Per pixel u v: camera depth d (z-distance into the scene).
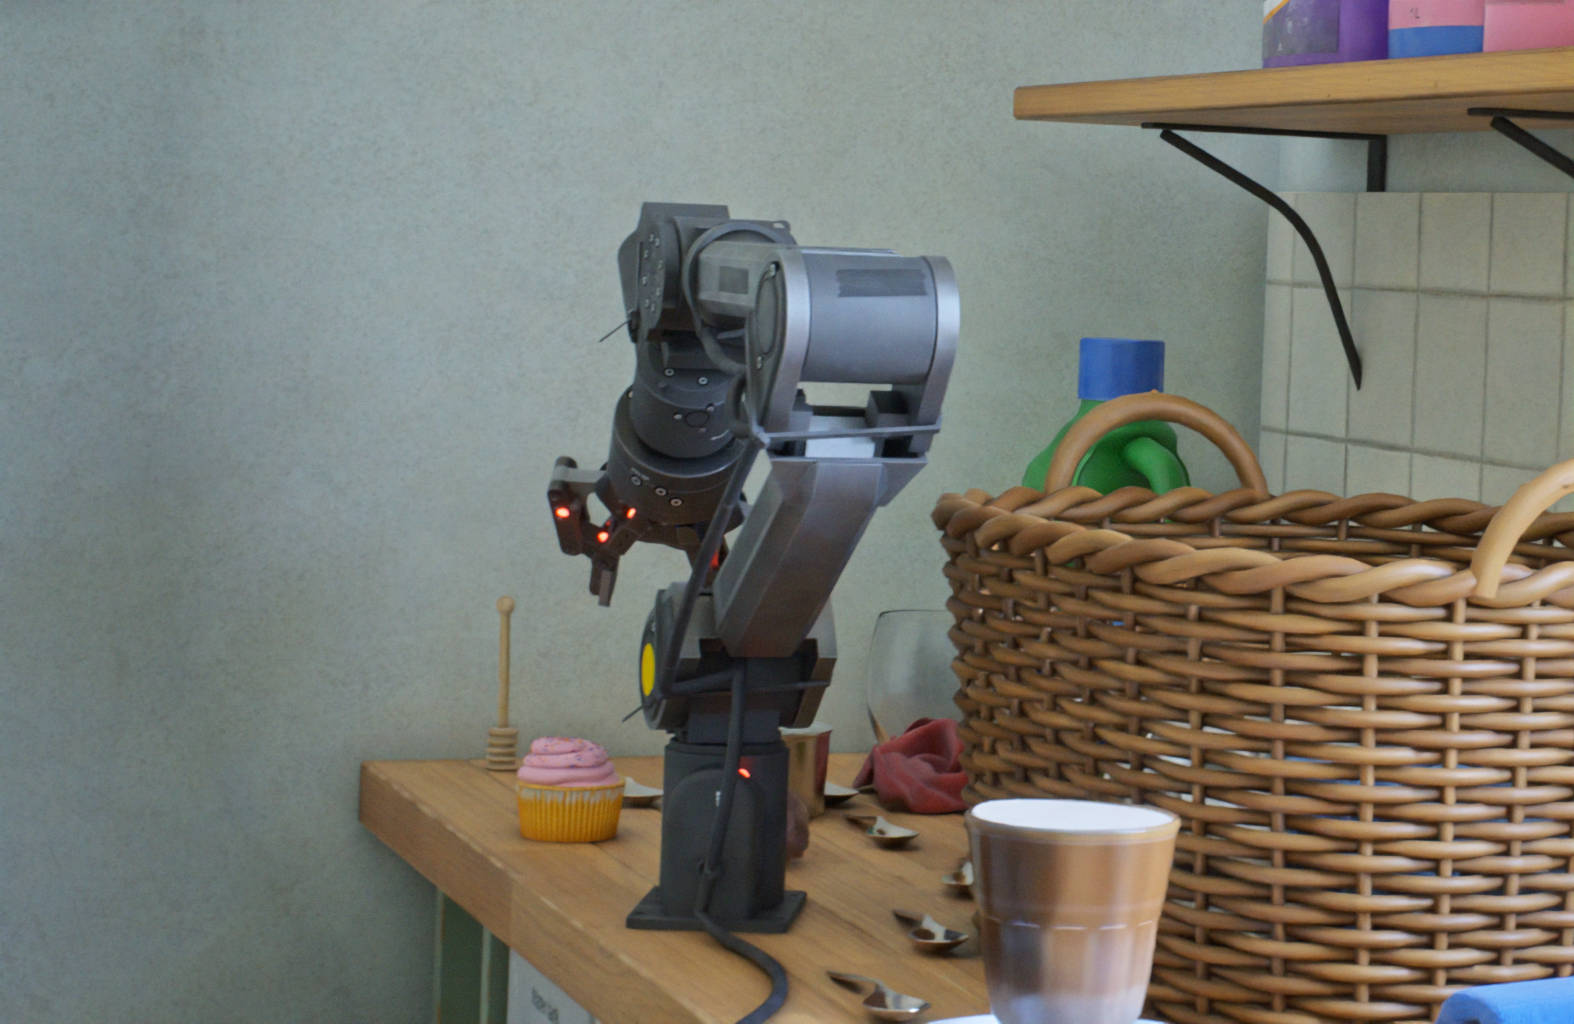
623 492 2.158
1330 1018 1.684
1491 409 2.436
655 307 2.049
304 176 2.513
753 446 1.798
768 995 1.805
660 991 1.818
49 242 2.454
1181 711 1.712
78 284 2.462
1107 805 1.642
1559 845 1.688
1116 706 1.742
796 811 2.181
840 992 1.818
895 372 1.804
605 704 2.603
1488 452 2.438
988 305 2.696
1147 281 2.741
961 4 2.680
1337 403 2.652
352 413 2.531
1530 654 1.665
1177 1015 1.726
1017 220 2.702
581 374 2.588
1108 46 2.723
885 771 2.404
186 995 2.506
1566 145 2.371
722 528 1.837
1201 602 1.683
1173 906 1.723
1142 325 2.741
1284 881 1.675
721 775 1.968
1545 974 1.700
